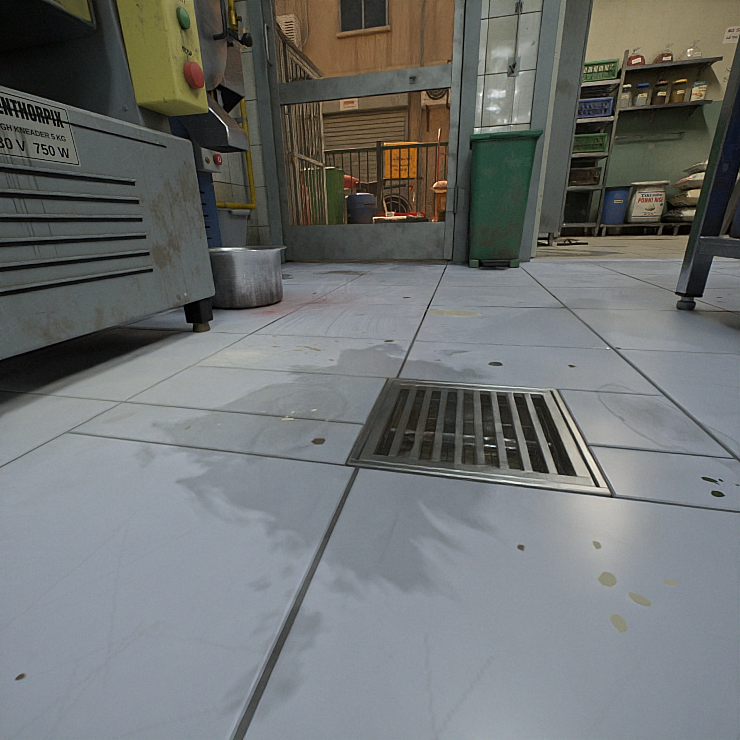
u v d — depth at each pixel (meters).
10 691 0.191
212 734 0.173
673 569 0.247
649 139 4.179
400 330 0.806
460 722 0.175
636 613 0.220
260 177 2.171
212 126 0.946
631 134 4.200
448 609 0.226
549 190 2.893
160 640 0.213
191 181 0.742
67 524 0.299
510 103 1.793
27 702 0.187
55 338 0.510
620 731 0.170
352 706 0.182
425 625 0.217
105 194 0.568
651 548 0.263
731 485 0.322
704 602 0.226
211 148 0.987
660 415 0.437
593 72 3.761
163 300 0.691
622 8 3.879
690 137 4.095
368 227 2.128
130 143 0.604
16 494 0.335
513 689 0.186
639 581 0.240
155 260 0.667
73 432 0.439
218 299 1.040
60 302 0.514
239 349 0.712
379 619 0.221
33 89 0.701
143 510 0.312
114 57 0.649
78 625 0.222
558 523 0.287
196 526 0.294
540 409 0.498
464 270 1.732
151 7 0.606
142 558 0.266
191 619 0.224
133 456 0.386
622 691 0.184
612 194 4.098
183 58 0.647
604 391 0.502
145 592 0.241
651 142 4.183
